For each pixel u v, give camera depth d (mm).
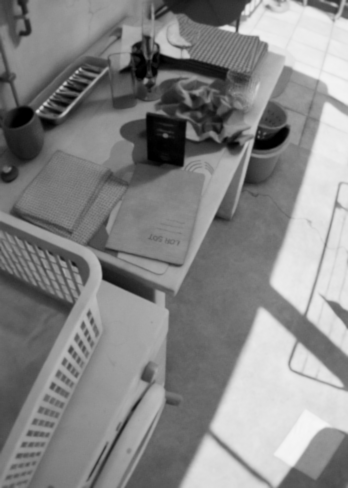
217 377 1449
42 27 841
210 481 1242
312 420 1353
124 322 679
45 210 764
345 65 2527
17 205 762
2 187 808
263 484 1230
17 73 845
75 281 576
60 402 550
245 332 1541
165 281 709
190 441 1323
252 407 1389
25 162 844
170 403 1019
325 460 1265
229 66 976
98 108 932
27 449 458
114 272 754
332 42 2697
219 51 1013
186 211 777
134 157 849
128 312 689
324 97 2295
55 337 658
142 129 893
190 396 1411
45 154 855
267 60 1064
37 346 648
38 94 966
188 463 1279
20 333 658
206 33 1064
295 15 2899
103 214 768
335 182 1937
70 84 969
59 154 835
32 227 514
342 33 2808
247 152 1398
